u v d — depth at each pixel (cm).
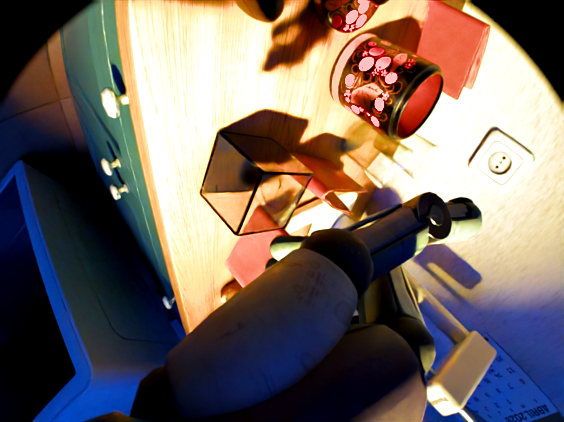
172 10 17.5
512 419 62.5
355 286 7.2
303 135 36.7
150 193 31.5
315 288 6.3
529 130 38.9
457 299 63.3
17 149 82.2
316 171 36.0
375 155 53.7
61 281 62.0
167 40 19.0
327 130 39.0
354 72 29.3
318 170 36.8
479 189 49.6
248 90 26.7
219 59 22.6
